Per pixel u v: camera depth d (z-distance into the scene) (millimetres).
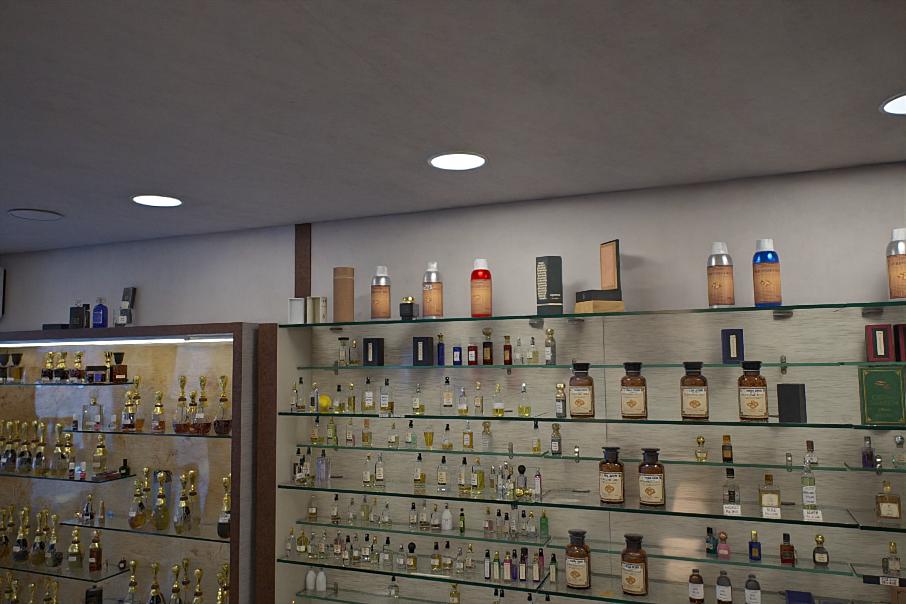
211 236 3335
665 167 2281
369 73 1499
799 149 2101
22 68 1450
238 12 1230
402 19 1263
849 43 1386
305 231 3121
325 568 2950
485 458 2715
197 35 1314
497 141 1983
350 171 2277
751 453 2355
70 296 3671
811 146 2072
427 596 2764
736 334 2306
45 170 2216
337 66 1461
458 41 1354
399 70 1486
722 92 1636
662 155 2144
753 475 2347
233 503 2765
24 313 3797
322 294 3068
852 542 2222
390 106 1697
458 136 1933
